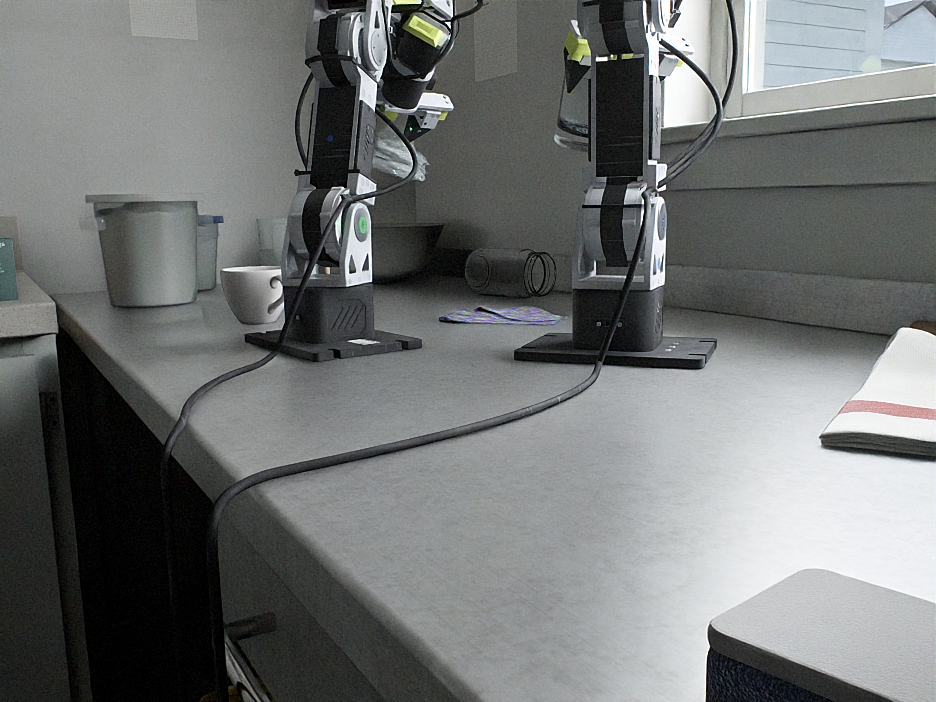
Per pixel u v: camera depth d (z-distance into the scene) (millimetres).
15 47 1554
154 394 748
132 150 1671
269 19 1760
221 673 484
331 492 482
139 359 916
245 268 1207
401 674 328
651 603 343
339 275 983
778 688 243
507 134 1618
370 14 960
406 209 1963
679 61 1098
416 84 1191
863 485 476
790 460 524
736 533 412
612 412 649
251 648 624
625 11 806
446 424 624
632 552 393
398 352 927
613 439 577
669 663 299
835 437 550
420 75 1169
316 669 495
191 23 1689
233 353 941
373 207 1924
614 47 836
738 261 1165
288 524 440
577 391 702
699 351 842
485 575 372
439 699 301
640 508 448
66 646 1167
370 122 985
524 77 1552
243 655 1474
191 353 946
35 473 1100
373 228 1590
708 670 261
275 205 1818
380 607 346
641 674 292
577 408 664
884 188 971
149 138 1682
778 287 1090
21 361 1075
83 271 1659
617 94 848
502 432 600
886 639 249
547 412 653
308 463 517
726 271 1162
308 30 967
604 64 848
